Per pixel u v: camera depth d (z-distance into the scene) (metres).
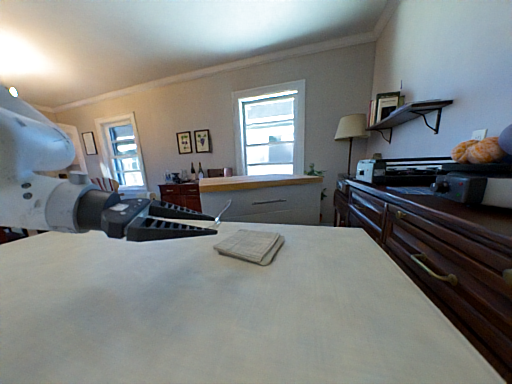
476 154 0.380
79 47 1.849
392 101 1.394
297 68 2.154
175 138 2.887
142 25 1.626
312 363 0.174
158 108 2.841
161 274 0.340
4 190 0.194
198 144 2.778
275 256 0.381
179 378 0.167
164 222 0.251
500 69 0.667
